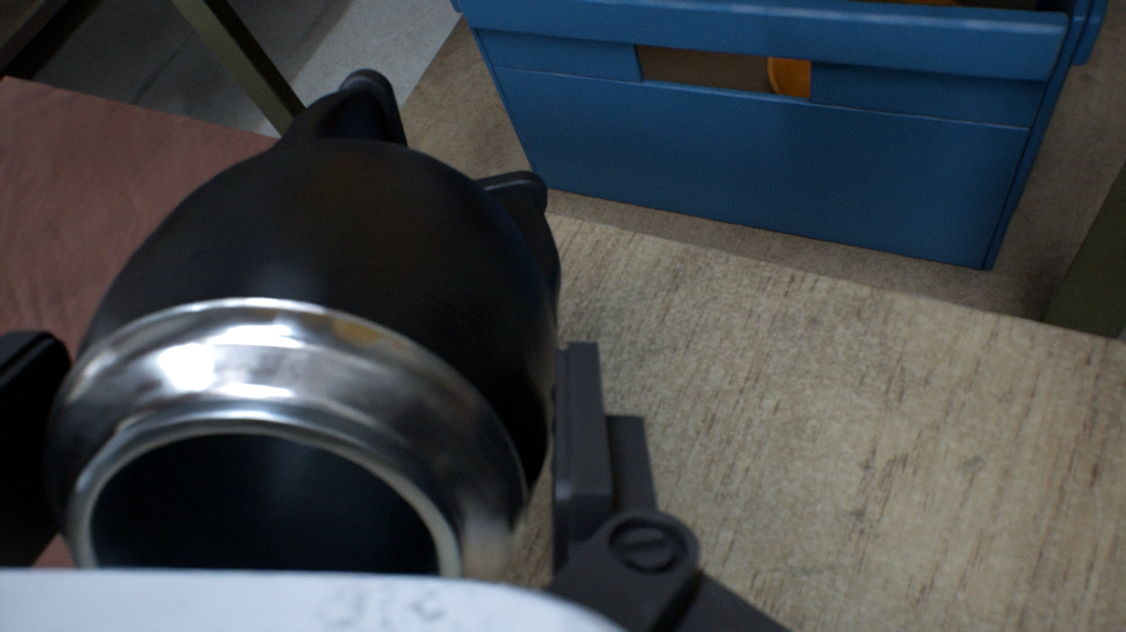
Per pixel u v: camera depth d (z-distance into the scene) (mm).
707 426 299
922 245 555
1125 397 266
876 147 492
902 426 280
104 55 2107
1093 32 374
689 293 330
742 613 91
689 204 628
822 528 270
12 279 449
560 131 614
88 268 437
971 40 394
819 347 303
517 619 66
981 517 259
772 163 545
